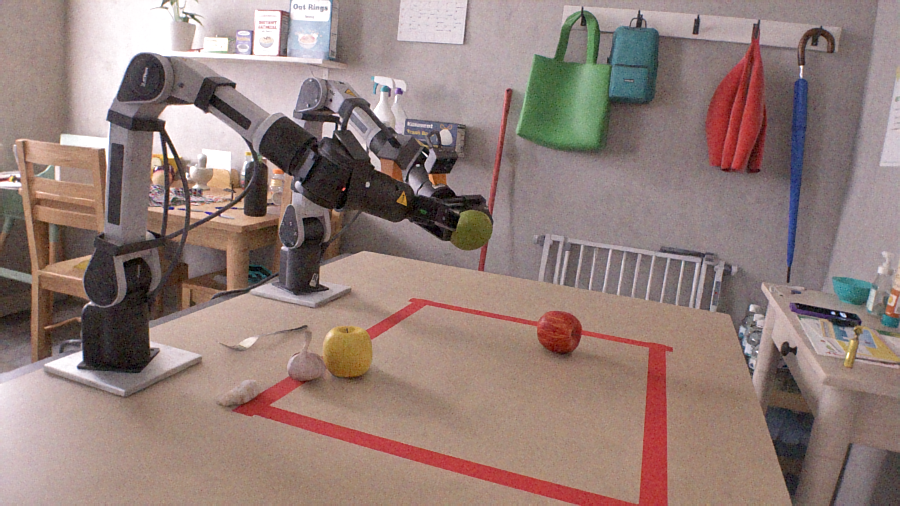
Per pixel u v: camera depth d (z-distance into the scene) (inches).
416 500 25.89
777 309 57.88
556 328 43.62
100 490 23.87
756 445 33.52
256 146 30.01
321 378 36.73
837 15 80.39
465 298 56.48
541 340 44.53
